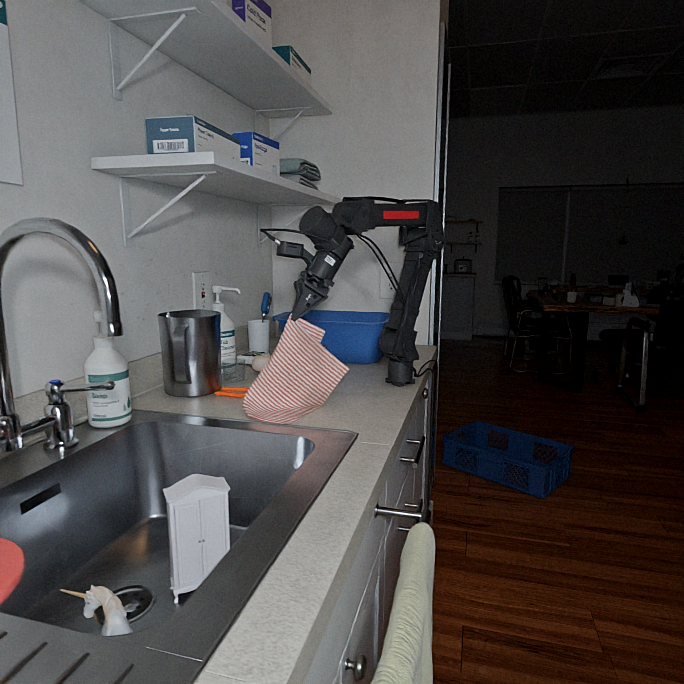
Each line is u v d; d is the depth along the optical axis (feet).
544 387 14.750
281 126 5.712
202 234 4.477
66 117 2.966
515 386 14.842
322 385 3.435
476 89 18.283
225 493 2.418
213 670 1.265
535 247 22.773
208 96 4.458
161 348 3.607
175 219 4.072
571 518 7.524
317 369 3.400
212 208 4.621
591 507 7.850
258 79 4.371
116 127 3.370
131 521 3.018
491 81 17.508
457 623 5.392
